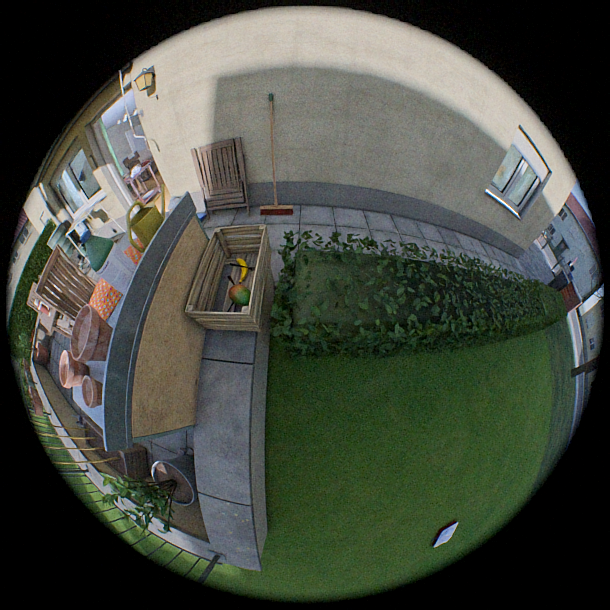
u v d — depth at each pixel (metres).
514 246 1.821
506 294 0.685
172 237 0.480
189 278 0.617
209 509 0.362
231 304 0.800
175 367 0.513
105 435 0.148
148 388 0.360
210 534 0.259
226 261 0.937
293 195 1.850
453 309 0.670
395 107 0.790
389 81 0.546
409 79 0.452
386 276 0.731
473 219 1.722
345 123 1.052
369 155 1.335
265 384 1.078
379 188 1.687
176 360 0.524
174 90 0.451
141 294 0.366
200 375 0.672
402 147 1.170
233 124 1.018
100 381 0.263
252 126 1.072
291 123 1.077
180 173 1.385
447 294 0.687
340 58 0.414
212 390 0.649
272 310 0.595
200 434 0.554
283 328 0.569
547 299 0.714
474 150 0.844
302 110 0.953
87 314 0.247
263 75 0.585
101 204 1.257
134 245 0.373
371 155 1.332
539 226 1.084
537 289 0.774
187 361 0.595
